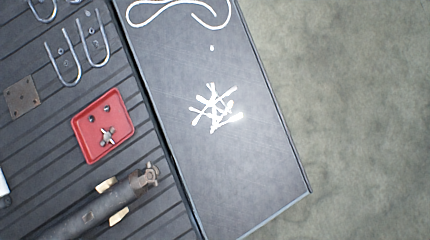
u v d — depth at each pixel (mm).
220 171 1241
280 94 2147
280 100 2146
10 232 1236
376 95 2147
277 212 1246
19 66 1248
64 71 1248
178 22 1252
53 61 1236
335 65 2151
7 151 1249
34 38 1254
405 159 2139
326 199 2134
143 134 1249
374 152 2140
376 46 2153
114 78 1255
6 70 1248
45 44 1236
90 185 1240
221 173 1241
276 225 2131
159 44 1250
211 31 1251
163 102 1246
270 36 2155
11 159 1242
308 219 2131
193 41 1250
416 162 2139
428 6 2158
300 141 2141
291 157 1242
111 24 1252
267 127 1244
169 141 1245
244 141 1243
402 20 2157
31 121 1244
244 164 1241
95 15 1252
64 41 1256
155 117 1456
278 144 1243
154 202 1238
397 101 2146
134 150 1242
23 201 1238
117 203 1073
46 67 1248
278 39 2154
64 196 1239
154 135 1243
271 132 1244
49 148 1242
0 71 1248
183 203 1246
